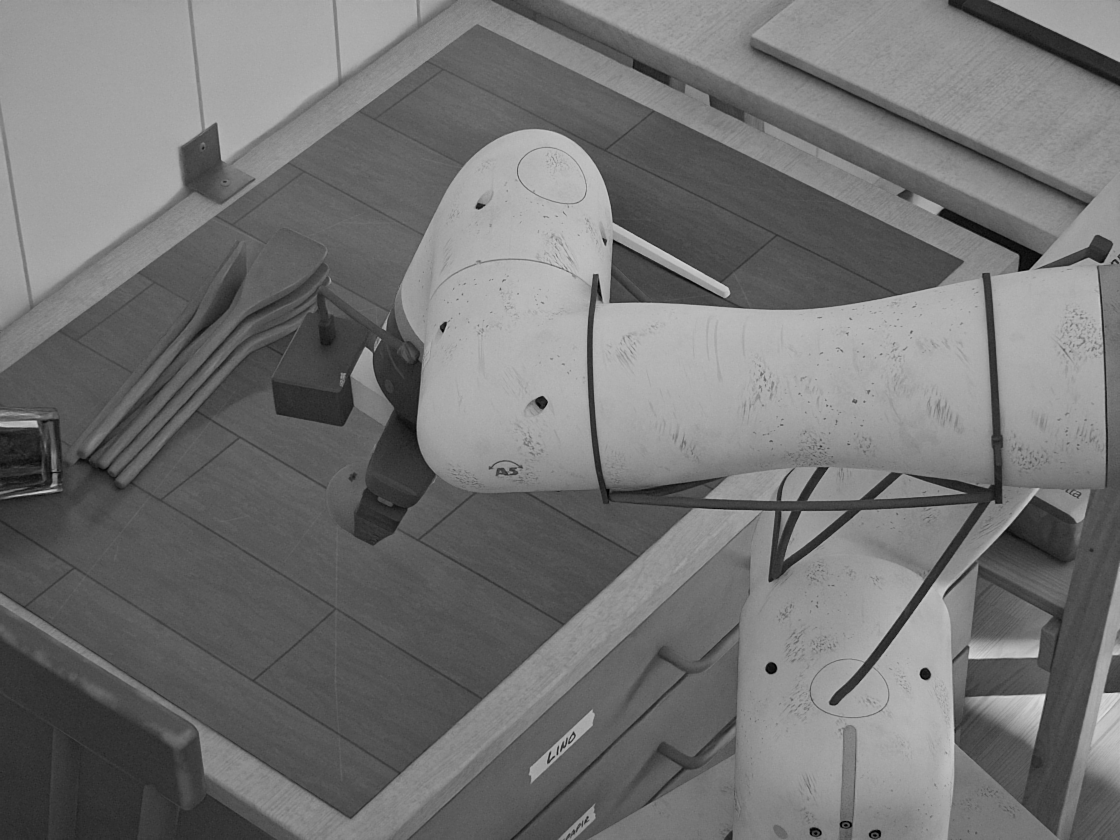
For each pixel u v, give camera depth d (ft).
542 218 6.237
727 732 8.152
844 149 8.831
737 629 7.930
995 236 11.177
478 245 6.210
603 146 8.868
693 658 8.063
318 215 8.678
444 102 9.015
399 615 7.641
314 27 8.934
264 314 8.254
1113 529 9.356
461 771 7.317
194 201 8.734
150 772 6.905
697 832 7.461
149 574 7.746
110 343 8.328
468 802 7.442
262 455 8.029
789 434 5.988
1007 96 8.813
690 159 8.824
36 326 8.386
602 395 5.977
